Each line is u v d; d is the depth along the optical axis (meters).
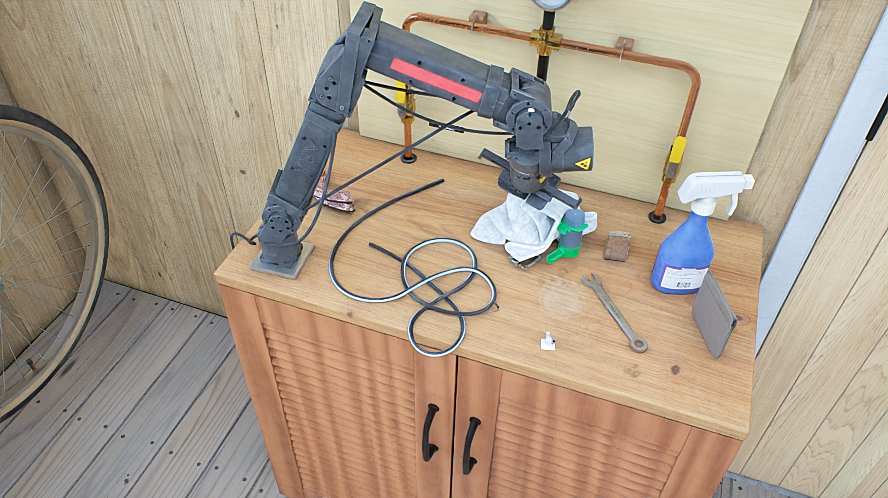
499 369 1.091
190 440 1.862
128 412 1.918
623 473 1.168
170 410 1.925
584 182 1.345
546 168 0.999
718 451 1.040
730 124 1.168
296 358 1.288
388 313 1.129
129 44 1.552
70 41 1.609
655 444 1.081
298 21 1.360
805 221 1.252
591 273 1.197
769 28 1.049
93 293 1.711
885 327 1.360
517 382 1.097
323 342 1.219
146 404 1.937
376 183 1.356
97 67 1.635
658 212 1.282
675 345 1.092
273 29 1.393
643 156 1.264
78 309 1.690
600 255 1.228
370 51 0.903
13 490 1.756
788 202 1.255
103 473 1.792
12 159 1.857
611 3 1.105
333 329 1.175
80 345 2.080
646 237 1.262
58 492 1.754
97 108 1.729
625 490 1.201
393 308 1.136
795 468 1.718
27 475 1.785
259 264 1.187
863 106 1.088
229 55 1.475
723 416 1.004
